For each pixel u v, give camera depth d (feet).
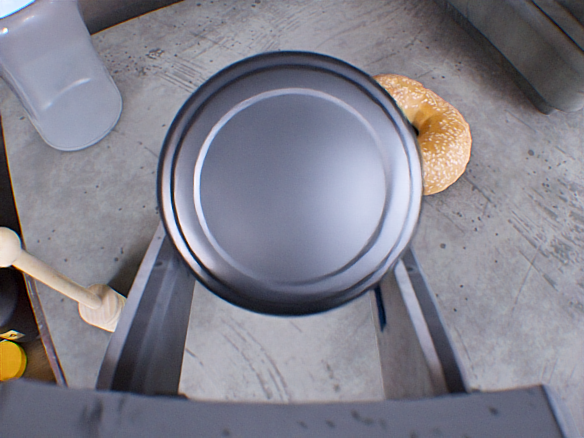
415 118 0.826
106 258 0.707
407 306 0.286
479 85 0.940
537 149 0.870
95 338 0.646
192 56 0.921
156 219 0.744
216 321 0.674
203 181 0.275
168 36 0.948
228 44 0.943
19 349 1.357
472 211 0.790
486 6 0.862
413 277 0.314
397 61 0.951
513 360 0.667
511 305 0.711
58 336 0.641
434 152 0.736
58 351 0.630
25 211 0.734
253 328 0.673
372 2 1.046
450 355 0.247
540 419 0.172
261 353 0.656
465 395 0.185
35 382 0.175
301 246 0.287
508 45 0.863
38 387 0.174
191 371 0.636
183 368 0.637
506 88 0.945
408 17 1.030
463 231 0.770
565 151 0.876
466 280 0.728
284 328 0.676
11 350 1.353
